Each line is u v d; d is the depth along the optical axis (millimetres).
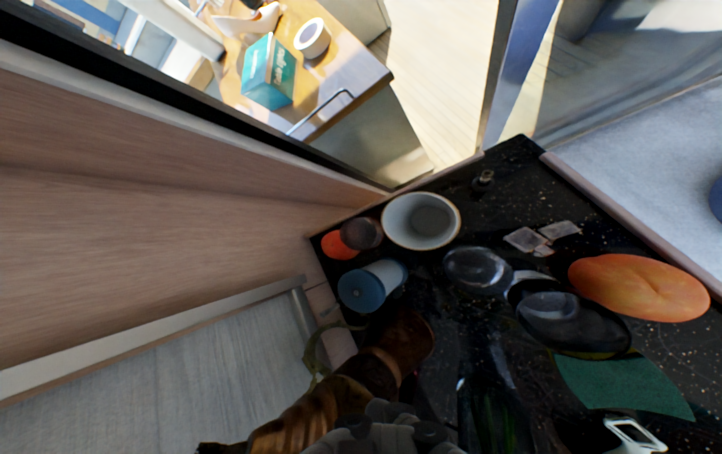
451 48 1228
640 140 786
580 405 226
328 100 443
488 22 1138
